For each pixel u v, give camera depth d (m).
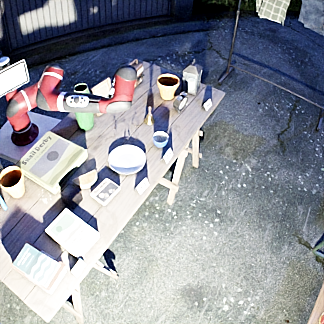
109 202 1.573
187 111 2.010
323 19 2.337
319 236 2.279
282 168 2.711
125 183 1.649
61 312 1.863
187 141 1.848
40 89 1.389
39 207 1.531
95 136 1.848
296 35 4.506
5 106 3.116
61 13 3.805
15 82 1.668
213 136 2.916
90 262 1.367
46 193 1.586
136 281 2.050
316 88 3.556
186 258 2.172
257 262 2.153
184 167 2.678
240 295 1.995
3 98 3.203
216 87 3.387
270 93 3.390
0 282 1.941
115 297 1.968
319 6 2.273
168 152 1.741
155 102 2.053
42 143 1.719
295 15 5.143
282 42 4.258
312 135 3.004
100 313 1.887
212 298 1.984
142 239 2.254
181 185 2.563
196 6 4.506
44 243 1.409
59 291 1.265
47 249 1.391
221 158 2.755
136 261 2.144
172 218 2.372
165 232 2.297
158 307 1.937
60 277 1.270
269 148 2.855
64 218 1.463
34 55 3.768
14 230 1.436
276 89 3.450
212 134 2.931
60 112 3.056
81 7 3.870
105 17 4.170
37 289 1.258
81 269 1.336
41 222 1.478
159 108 2.018
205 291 2.017
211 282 2.059
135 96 2.086
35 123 2.072
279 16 2.620
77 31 4.164
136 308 1.926
